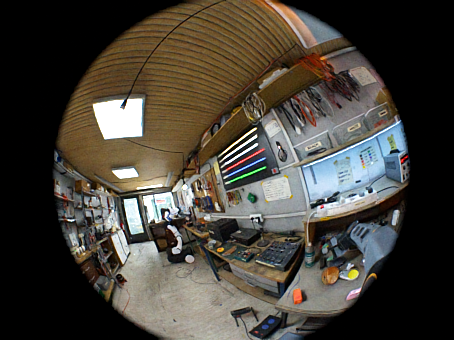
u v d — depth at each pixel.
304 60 0.284
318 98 0.481
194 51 0.343
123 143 0.889
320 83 0.424
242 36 0.265
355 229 0.126
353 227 0.144
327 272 0.172
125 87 0.320
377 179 0.202
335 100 0.406
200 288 0.880
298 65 0.355
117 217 2.247
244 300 0.598
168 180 2.999
